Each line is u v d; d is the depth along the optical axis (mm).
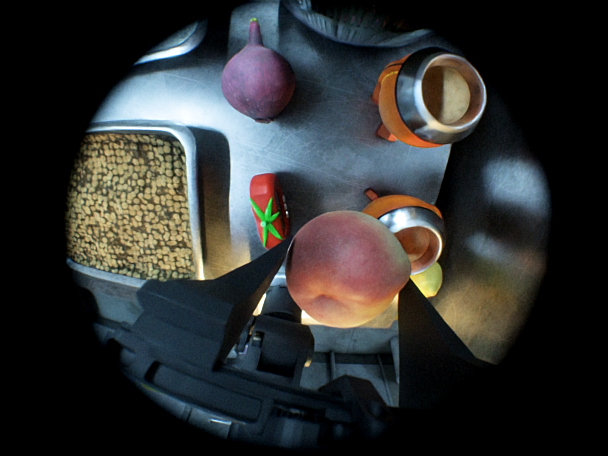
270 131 251
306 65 222
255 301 96
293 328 228
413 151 256
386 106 169
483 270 228
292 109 241
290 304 289
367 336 1604
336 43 211
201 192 282
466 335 236
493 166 224
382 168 265
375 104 236
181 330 63
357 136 251
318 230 121
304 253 118
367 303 112
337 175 270
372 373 1525
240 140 256
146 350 61
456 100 183
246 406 61
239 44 213
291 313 275
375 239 112
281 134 252
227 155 263
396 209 188
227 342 77
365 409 51
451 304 276
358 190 277
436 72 177
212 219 297
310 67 223
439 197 334
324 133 251
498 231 212
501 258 204
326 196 281
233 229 303
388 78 161
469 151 267
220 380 62
